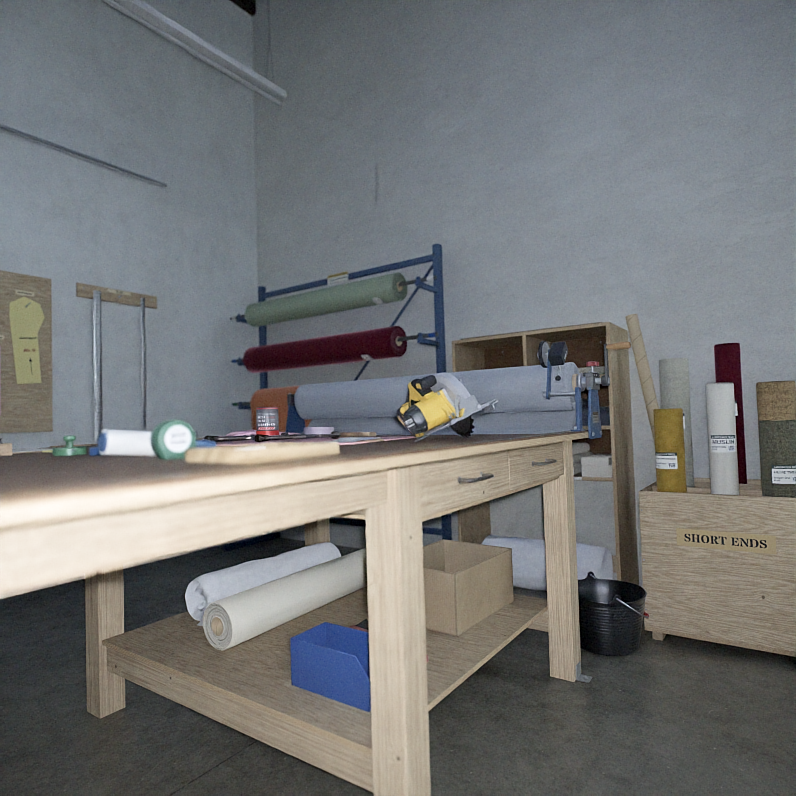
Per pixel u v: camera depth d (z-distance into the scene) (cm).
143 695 197.4
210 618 175.9
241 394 465.0
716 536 219.9
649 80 302.0
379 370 406.5
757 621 211.7
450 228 373.3
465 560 222.8
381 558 116.1
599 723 170.7
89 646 186.5
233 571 204.7
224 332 453.6
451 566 227.0
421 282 343.2
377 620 116.6
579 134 323.8
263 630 181.6
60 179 354.1
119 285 382.9
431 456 108.0
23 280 331.2
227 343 455.6
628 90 308.3
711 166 284.4
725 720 170.0
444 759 155.2
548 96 334.9
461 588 181.3
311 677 144.3
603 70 316.2
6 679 213.1
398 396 240.8
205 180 445.1
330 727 127.2
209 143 449.9
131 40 398.1
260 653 169.5
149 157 405.8
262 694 143.7
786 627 206.4
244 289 472.7
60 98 356.2
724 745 157.3
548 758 154.1
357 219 420.2
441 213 377.5
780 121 267.5
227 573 202.2
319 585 203.8
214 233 450.0
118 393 378.9
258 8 488.6
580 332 296.0
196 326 432.1
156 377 402.5
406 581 114.9
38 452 148.6
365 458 91.1
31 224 339.0
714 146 283.7
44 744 168.2
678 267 292.8
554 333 296.8
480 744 161.8
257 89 320.3
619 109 310.9
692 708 177.5
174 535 75.0
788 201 265.4
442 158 377.5
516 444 142.2
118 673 180.3
